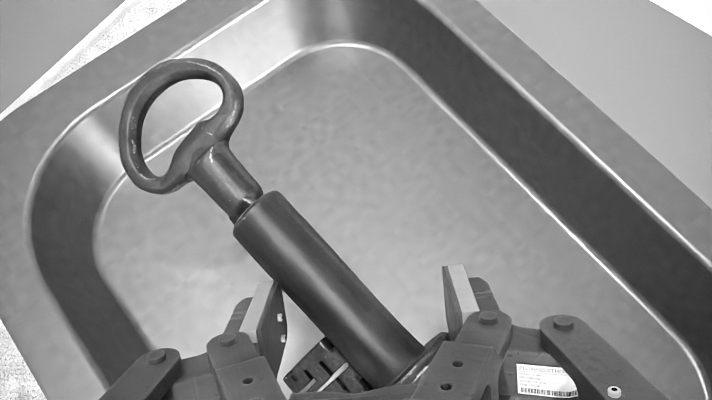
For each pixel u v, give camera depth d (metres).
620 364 0.136
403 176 0.316
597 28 0.353
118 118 0.302
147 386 0.150
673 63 0.343
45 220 0.281
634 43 0.349
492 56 0.296
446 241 0.302
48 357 0.248
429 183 0.314
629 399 0.124
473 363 0.135
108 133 0.303
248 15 0.314
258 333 0.174
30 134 0.288
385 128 0.327
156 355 0.161
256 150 0.324
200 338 0.288
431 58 0.323
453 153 0.320
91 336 0.259
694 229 0.260
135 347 0.278
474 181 0.313
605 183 0.275
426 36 0.319
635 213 0.270
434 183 0.314
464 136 0.323
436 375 0.132
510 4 0.362
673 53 0.345
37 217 0.277
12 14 0.371
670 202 0.265
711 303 0.260
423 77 0.334
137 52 0.303
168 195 0.316
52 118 0.291
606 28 0.353
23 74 0.354
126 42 0.306
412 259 0.299
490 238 0.302
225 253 0.303
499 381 0.160
